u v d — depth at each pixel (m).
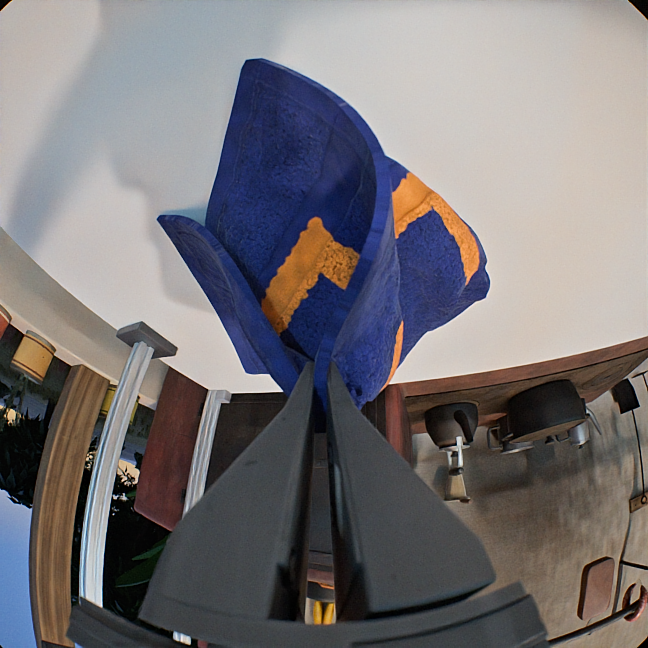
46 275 0.462
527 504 0.690
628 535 0.325
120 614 1.878
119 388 0.225
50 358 0.493
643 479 0.395
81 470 0.487
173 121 0.086
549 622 0.299
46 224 0.126
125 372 0.236
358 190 0.091
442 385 0.575
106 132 0.083
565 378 0.531
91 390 0.593
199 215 0.135
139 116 0.080
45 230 0.131
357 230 0.107
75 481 0.456
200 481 0.324
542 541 0.565
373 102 0.081
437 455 0.978
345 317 0.075
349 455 0.051
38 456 8.320
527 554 0.564
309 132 0.081
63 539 0.336
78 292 0.202
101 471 0.171
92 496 0.155
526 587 0.473
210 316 0.222
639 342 0.349
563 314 0.175
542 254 0.130
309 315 0.117
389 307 0.108
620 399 0.632
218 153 0.103
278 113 0.079
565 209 0.099
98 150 0.090
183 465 0.584
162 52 0.056
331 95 0.063
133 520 4.958
